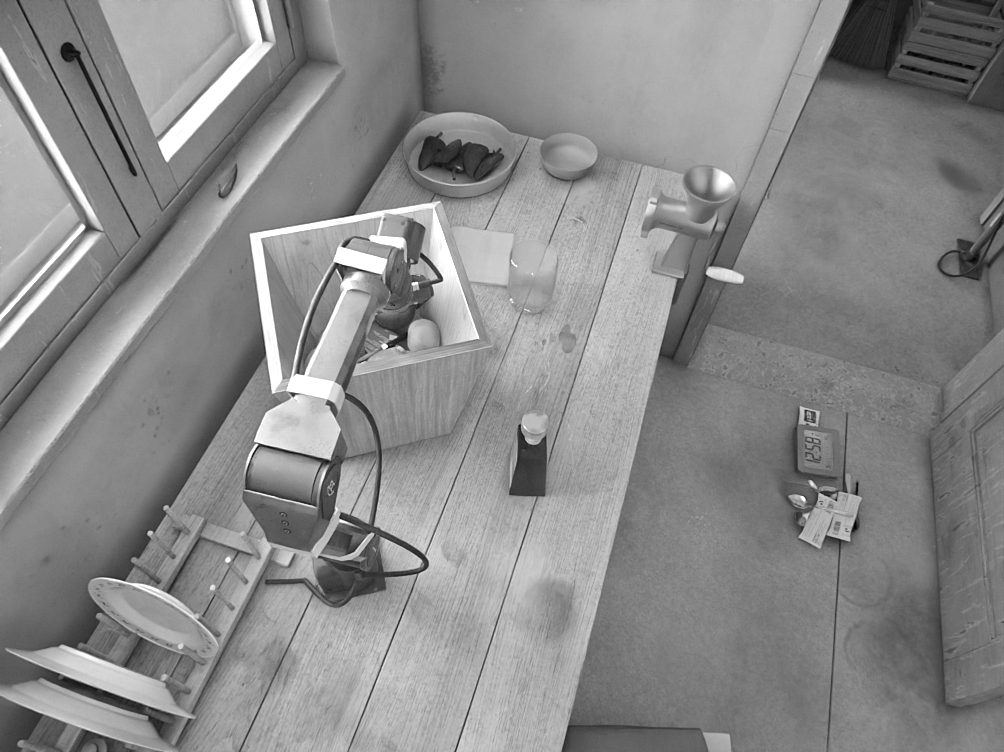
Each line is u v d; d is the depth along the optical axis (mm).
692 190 1321
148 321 969
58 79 803
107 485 1003
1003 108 3178
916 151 2990
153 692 823
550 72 1628
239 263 1179
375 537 968
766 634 1836
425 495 1160
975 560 1783
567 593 1083
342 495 1152
